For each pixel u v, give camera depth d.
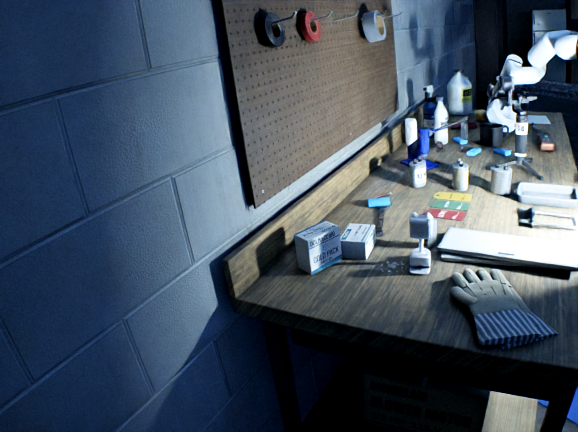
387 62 1.783
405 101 2.140
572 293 0.810
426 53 2.473
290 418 1.170
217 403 1.019
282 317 0.931
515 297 0.829
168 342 0.860
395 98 1.911
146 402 0.819
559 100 6.962
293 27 1.111
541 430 0.781
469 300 0.819
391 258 1.061
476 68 4.540
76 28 0.610
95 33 0.641
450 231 1.103
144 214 0.781
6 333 0.560
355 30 1.465
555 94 3.046
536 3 8.078
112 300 0.730
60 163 0.619
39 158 0.587
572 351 0.664
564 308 0.773
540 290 0.842
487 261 0.966
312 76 1.226
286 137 1.136
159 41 0.761
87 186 0.668
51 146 0.603
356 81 1.506
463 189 1.389
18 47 0.533
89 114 0.655
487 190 1.372
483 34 4.401
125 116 0.719
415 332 0.795
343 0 1.362
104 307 0.715
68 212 0.640
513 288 0.867
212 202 0.945
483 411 1.136
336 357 1.659
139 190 0.770
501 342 0.708
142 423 0.805
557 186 1.261
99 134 0.677
